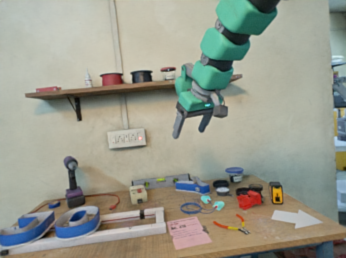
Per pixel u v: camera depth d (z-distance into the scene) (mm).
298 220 688
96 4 1102
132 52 1132
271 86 1203
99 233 685
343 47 5024
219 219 747
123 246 646
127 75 1137
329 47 1216
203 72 475
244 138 1210
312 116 1234
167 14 1134
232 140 1205
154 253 598
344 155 3412
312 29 1201
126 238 685
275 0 353
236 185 1058
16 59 1088
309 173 1255
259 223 697
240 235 642
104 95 1134
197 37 1154
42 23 1087
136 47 1132
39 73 1101
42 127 1119
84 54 1113
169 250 605
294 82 1213
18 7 1074
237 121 1200
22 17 1078
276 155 1231
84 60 1115
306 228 644
